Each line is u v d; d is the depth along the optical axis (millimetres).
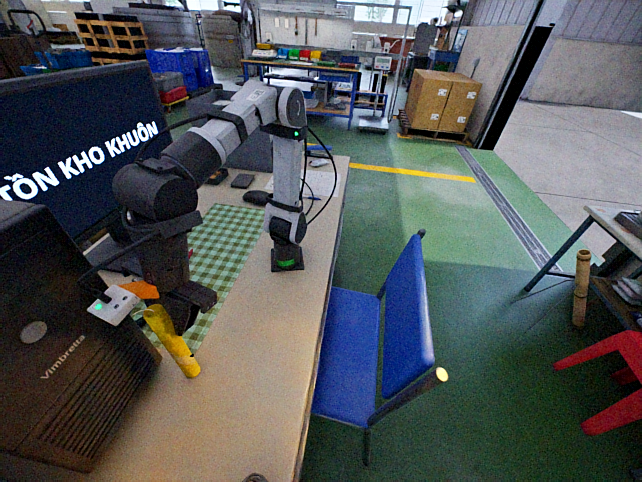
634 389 1207
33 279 253
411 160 3211
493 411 1103
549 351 1334
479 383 1191
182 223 292
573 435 1050
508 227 2198
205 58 4985
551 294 1640
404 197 2485
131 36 4237
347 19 3665
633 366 948
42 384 276
